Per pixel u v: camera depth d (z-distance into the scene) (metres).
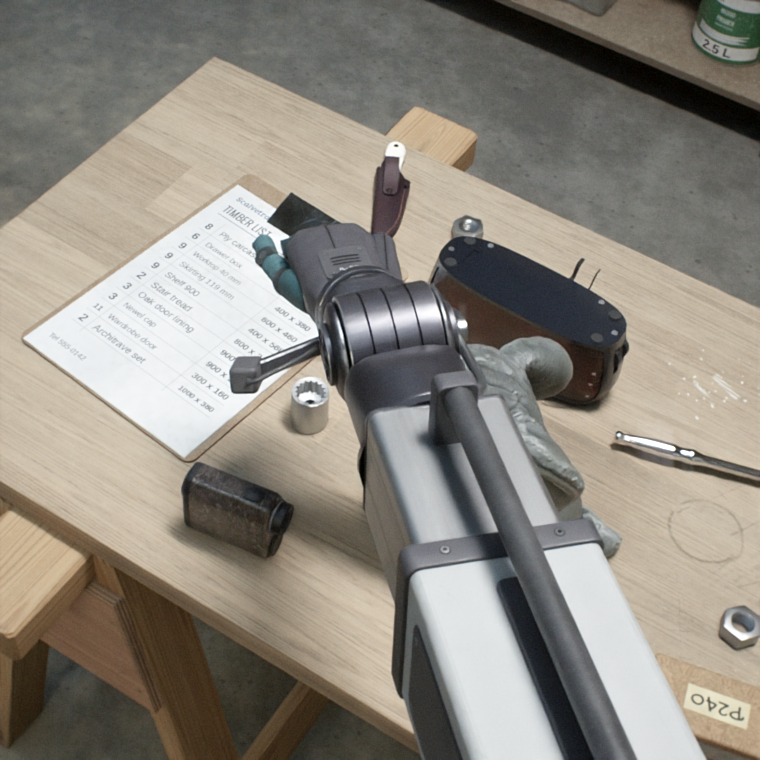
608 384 1.202
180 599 1.082
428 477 0.639
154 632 1.212
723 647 1.080
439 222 1.382
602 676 0.539
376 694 1.026
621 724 0.489
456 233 1.352
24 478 1.130
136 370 1.211
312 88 2.643
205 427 1.175
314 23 2.787
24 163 2.428
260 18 2.782
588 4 2.705
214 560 1.093
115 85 2.597
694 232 2.460
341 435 1.189
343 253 0.903
